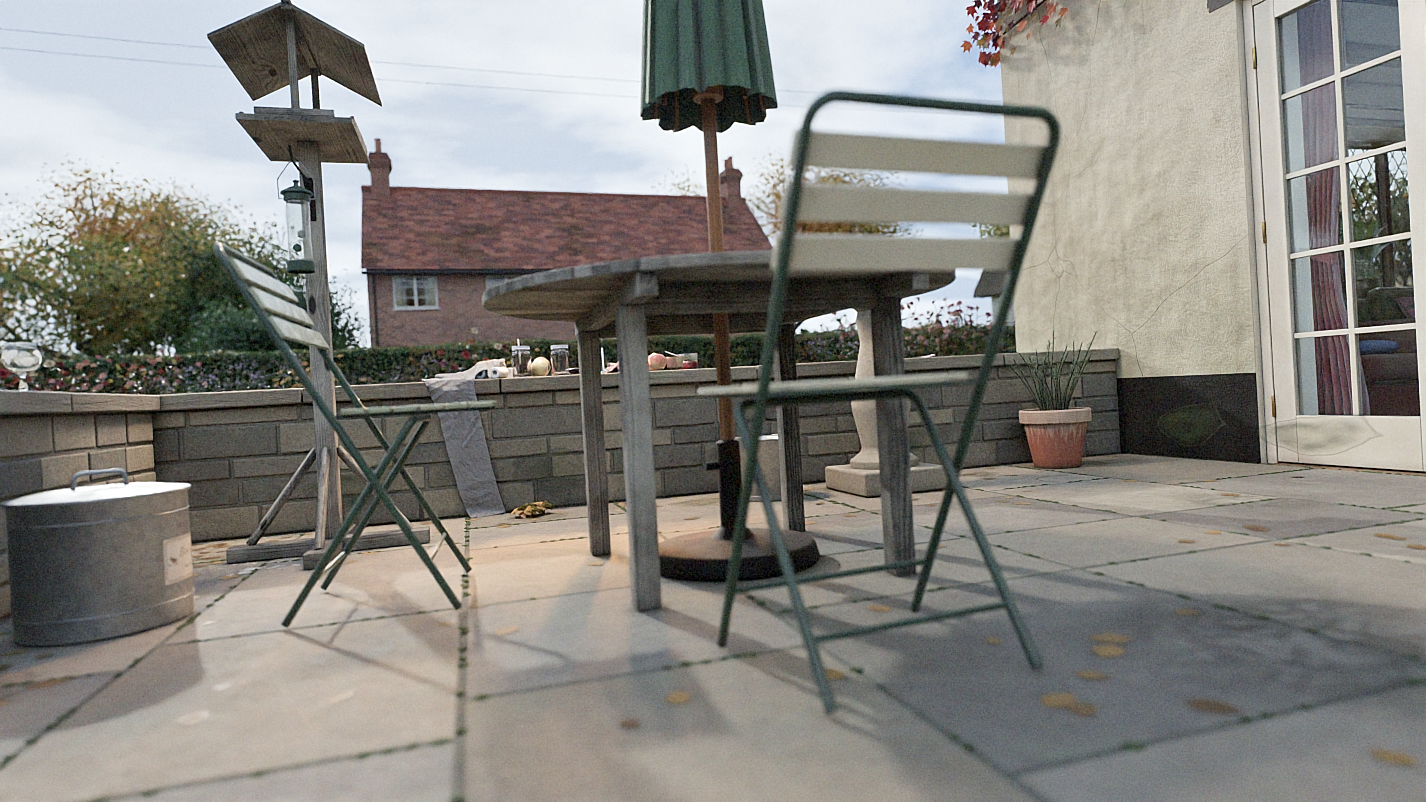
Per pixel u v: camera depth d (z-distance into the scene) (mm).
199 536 3035
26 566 1698
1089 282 4440
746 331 2493
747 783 939
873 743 1024
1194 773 903
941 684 1207
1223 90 3602
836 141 1063
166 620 1818
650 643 1487
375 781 998
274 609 1910
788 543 2057
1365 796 836
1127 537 2166
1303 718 1024
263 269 1984
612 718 1151
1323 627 1361
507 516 3242
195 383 8780
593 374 2341
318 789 985
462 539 2753
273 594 2071
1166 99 3893
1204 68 3687
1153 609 1517
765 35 2094
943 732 1047
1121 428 4278
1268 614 1447
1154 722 1037
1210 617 1450
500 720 1167
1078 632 1409
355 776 1015
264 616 1849
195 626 1795
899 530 1885
